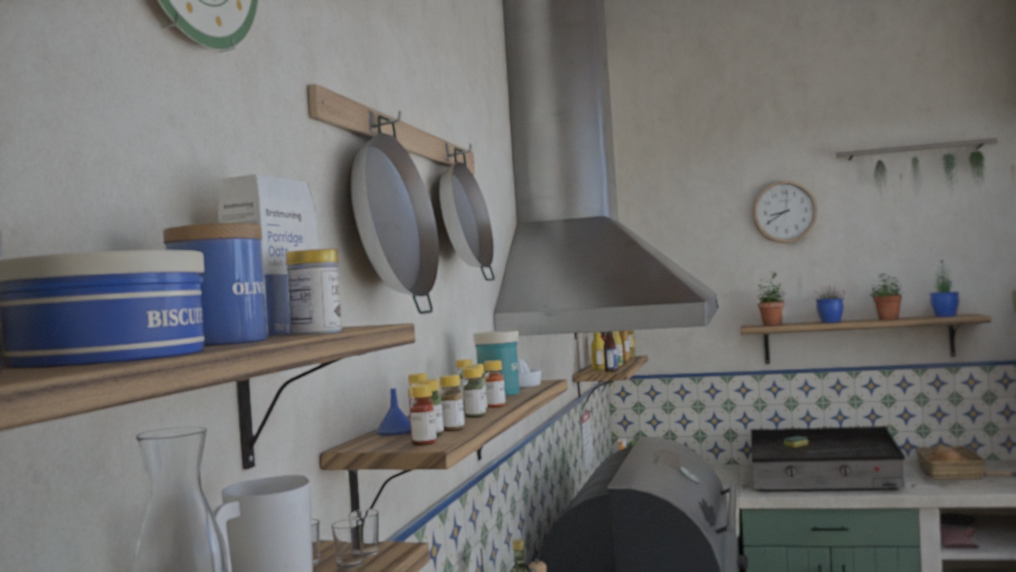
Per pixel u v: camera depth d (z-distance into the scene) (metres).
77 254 0.742
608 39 4.417
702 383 4.299
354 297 1.651
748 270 4.244
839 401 4.125
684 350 4.333
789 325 4.010
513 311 2.531
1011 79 3.913
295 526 1.062
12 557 0.845
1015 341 3.923
